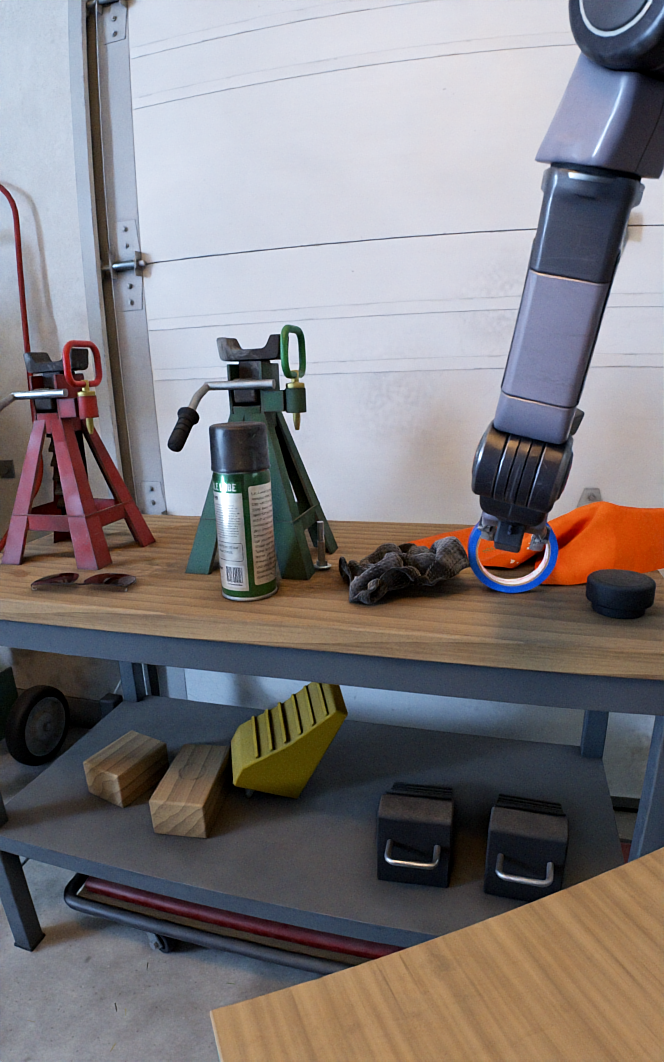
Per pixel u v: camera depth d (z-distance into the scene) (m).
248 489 0.658
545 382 0.380
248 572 0.683
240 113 1.055
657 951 0.415
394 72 0.969
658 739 0.569
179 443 0.691
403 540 0.926
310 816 0.917
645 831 0.591
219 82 1.046
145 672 1.428
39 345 1.363
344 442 1.179
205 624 0.659
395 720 1.321
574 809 0.903
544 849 0.710
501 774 0.996
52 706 1.510
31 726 1.436
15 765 1.475
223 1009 0.392
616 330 0.996
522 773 0.996
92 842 0.868
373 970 0.421
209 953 0.960
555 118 0.320
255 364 0.765
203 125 1.078
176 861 0.832
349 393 1.150
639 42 0.250
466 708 1.267
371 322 1.102
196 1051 0.794
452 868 0.804
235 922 0.891
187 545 0.941
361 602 0.680
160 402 1.261
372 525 1.025
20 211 1.283
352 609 0.660
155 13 1.037
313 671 0.645
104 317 1.210
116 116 1.113
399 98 0.980
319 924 0.748
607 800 0.917
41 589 0.760
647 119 0.287
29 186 1.261
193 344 1.206
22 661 1.653
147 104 1.091
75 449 0.845
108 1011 0.852
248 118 1.054
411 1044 0.364
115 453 1.281
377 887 0.779
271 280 1.128
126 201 1.157
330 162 1.040
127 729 1.165
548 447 0.405
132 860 0.834
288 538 0.763
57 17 1.136
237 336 1.177
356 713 1.343
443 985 0.405
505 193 0.981
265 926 0.879
